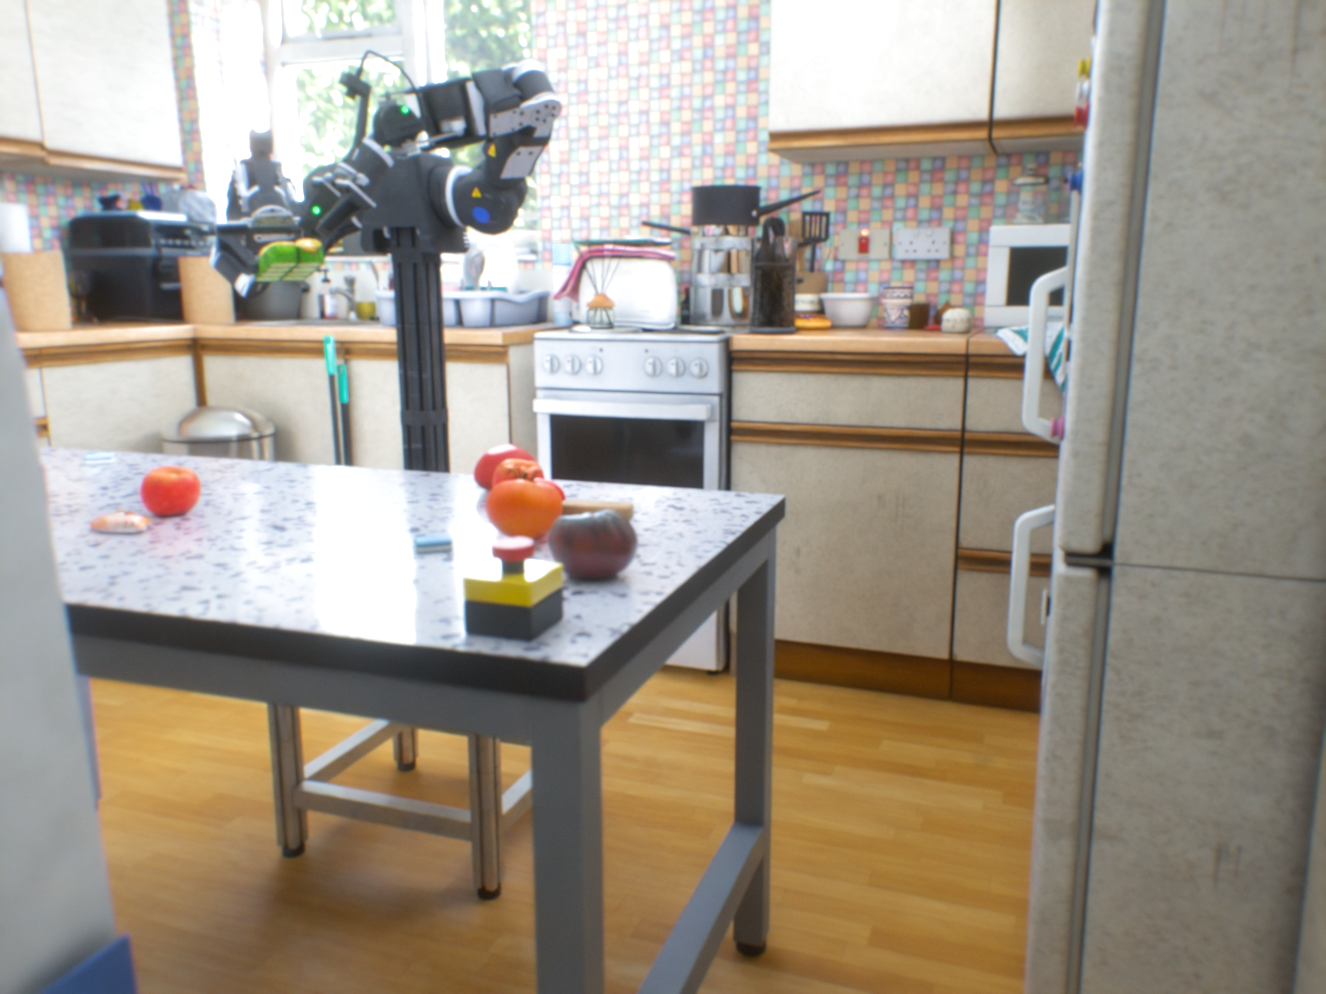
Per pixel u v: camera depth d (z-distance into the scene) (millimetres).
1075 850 1267
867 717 2551
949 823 2057
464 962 1644
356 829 2041
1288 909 1193
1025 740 2426
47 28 2976
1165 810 1218
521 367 2928
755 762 1589
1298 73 1043
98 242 3334
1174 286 1114
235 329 3113
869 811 2102
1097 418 1163
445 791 2189
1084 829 1265
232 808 2126
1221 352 1110
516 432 2926
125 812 2115
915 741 2419
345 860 1933
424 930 1725
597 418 2716
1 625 722
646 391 2699
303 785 1921
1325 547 1112
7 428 724
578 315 3369
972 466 2475
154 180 3420
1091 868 1261
